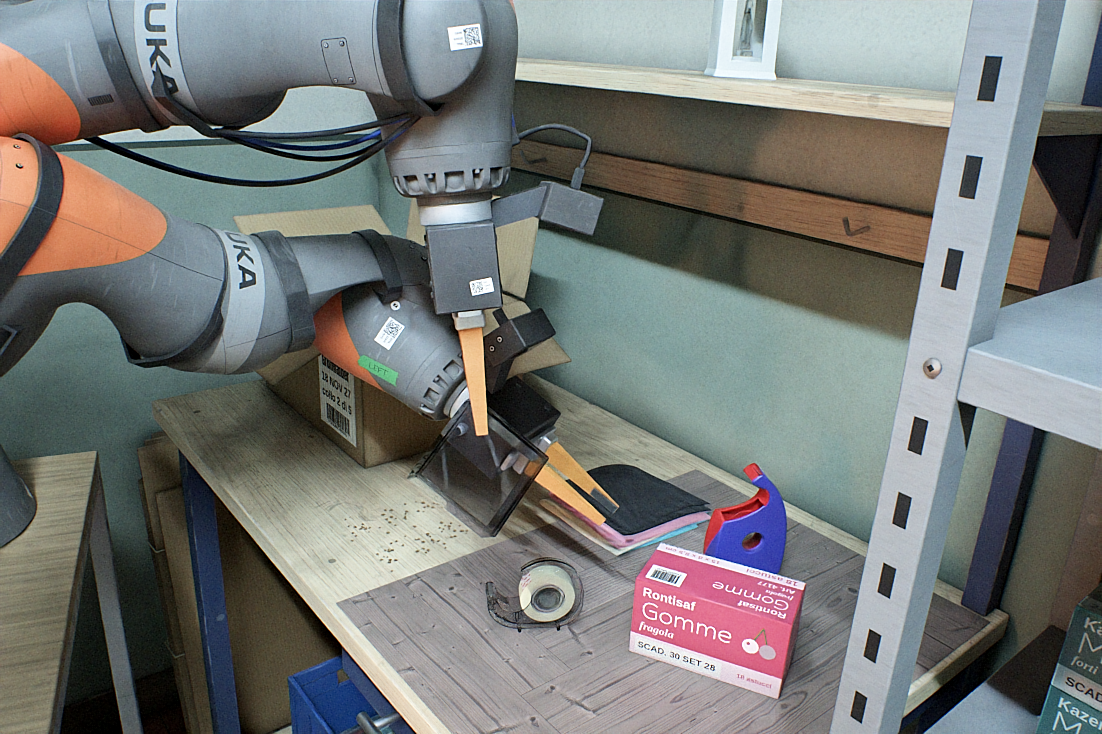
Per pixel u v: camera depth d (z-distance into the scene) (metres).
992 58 0.433
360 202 1.913
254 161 1.739
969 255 0.462
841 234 1.017
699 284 1.234
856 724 0.578
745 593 0.819
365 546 1.019
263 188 1.767
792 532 1.093
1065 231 0.807
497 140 0.679
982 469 0.954
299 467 1.195
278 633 1.907
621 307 1.372
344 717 1.696
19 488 1.118
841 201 1.010
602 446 1.305
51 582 1.004
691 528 1.088
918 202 0.956
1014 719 0.737
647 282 1.316
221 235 0.781
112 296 0.686
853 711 0.578
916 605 0.540
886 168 0.979
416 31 0.597
